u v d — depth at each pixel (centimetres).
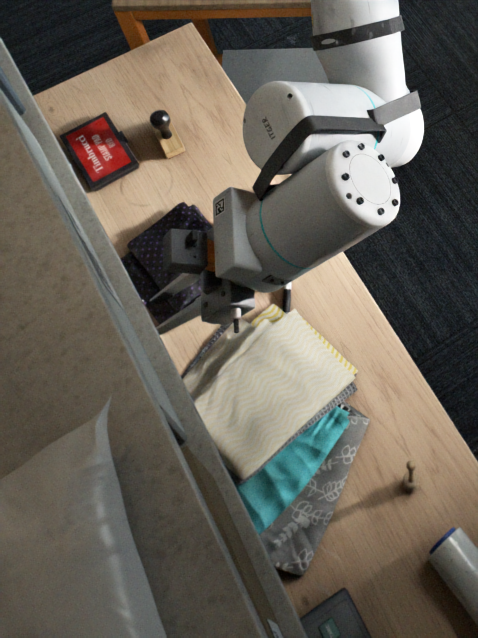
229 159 143.5
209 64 152.6
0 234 52.8
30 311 50.5
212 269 105.3
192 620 43.1
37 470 43.4
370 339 128.9
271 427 118.9
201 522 45.1
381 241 233.2
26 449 46.9
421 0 272.7
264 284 101.8
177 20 268.9
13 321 50.2
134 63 152.7
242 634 42.9
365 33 105.5
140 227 137.7
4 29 267.1
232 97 149.3
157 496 45.7
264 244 98.4
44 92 149.8
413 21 268.8
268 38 265.7
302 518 116.3
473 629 111.6
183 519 45.2
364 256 231.2
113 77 151.3
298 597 113.3
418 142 110.8
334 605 110.9
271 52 232.7
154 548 44.6
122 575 41.2
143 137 145.5
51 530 41.7
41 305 50.6
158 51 153.9
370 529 116.8
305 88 98.8
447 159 245.3
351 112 101.4
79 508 42.3
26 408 47.9
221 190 140.7
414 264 230.0
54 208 53.6
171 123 144.6
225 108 148.2
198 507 45.5
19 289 51.1
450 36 266.0
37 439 47.1
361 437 121.3
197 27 232.0
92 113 147.8
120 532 42.3
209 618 43.2
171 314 130.6
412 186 241.2
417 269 229.4
